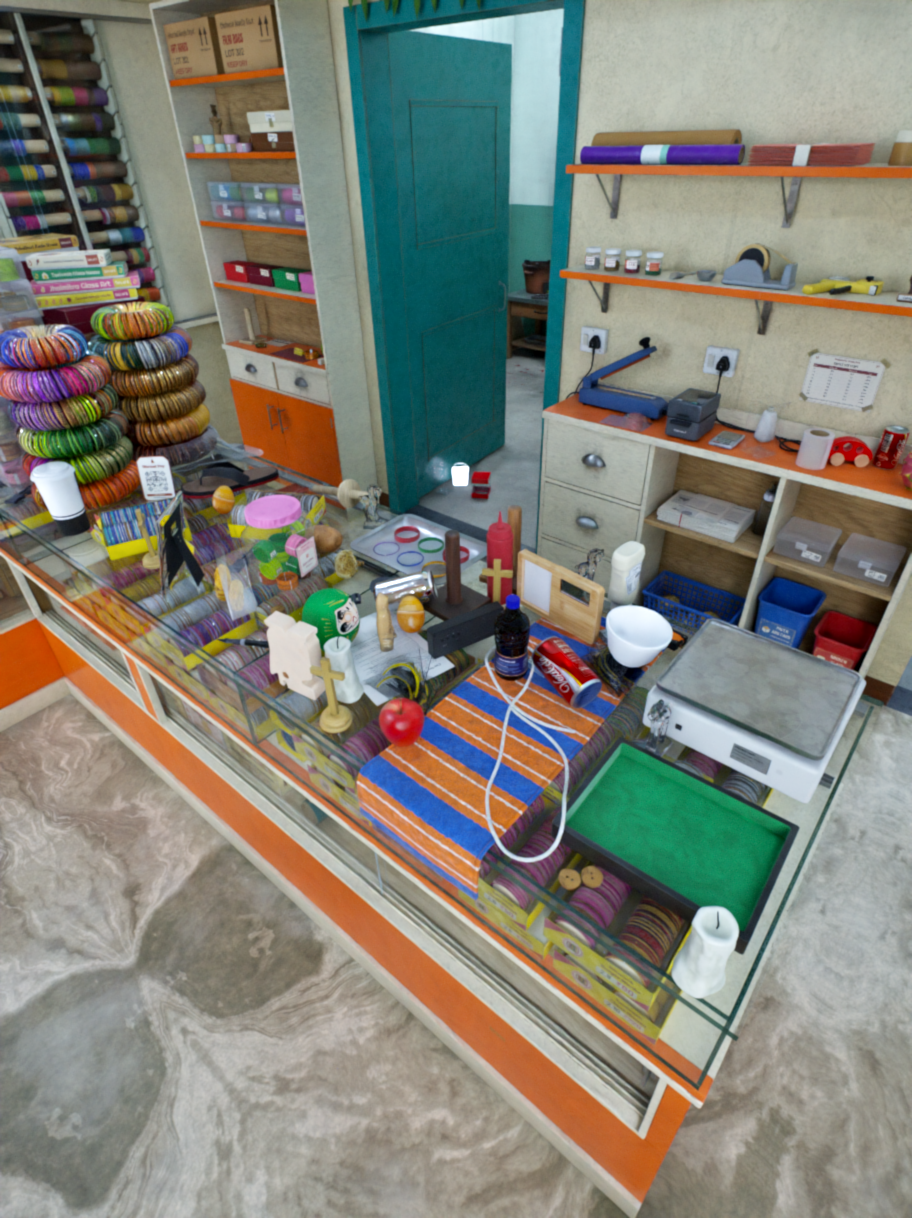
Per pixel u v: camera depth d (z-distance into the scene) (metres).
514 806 0.963
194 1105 1.485
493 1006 1.290
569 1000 0.965
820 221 1.894
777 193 1.928
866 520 2.176
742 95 1.874
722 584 2.629
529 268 5.799
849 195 1.825
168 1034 1.604
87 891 1.914
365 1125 1.447
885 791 2.132
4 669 2.380
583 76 2.112
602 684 1.169
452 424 3.927
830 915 1.804
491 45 3.178
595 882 0.864
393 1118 1.456
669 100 1.993
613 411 2.466
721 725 0.978
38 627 2.420
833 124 1.778
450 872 0.957
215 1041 1.589
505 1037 1.325
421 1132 1.435
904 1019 1.592
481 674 1.198
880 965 1.695
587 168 2.045
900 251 1.811
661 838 0.912
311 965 1.729
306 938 1.787
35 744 2.386
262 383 3.595
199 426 1.969
